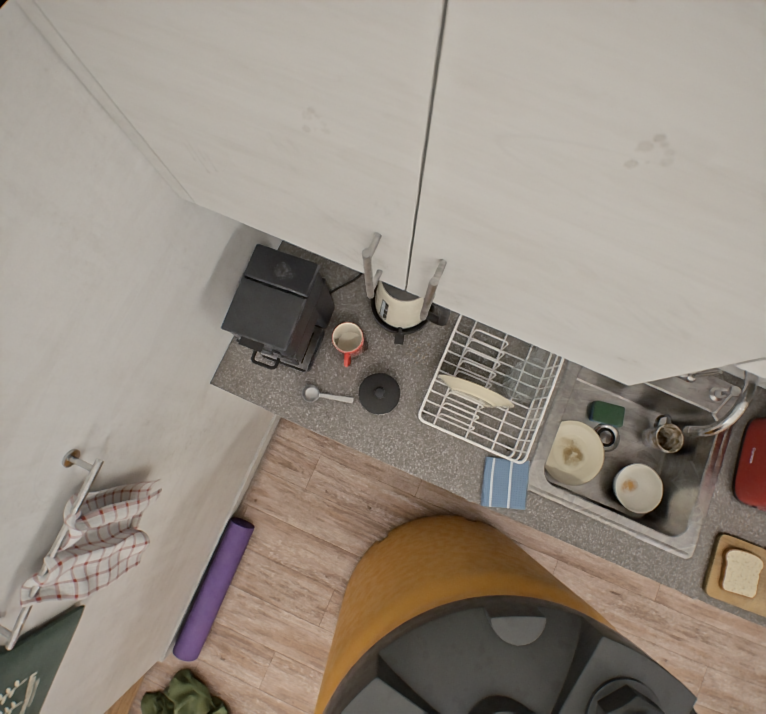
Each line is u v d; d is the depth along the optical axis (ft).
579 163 1.024
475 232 1.524
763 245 1.012
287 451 6.777
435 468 3.838
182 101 1.497
